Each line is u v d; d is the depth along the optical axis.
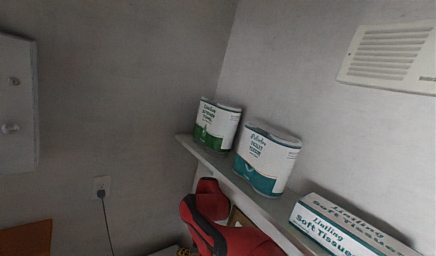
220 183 1.041
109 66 0.744
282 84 0.755
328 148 0.621
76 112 0.739
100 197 0.868
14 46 0.502
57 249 0.901
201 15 0.875
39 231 0.764
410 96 0.481
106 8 0.676
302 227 0.495
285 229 0.500
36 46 0.609
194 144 0.919
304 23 0.689
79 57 0.683
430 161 0.456
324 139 0.631
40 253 0.703
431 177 0.455
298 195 0.685
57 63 0.656
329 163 0.618
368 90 0.543
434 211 0.452
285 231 0.500
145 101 0.876
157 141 0.988
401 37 0.457
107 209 0.969
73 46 0.663
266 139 0.608
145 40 0.782
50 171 0.764
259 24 0.848
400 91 0.474
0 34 0.483
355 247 0.415
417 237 0.472
